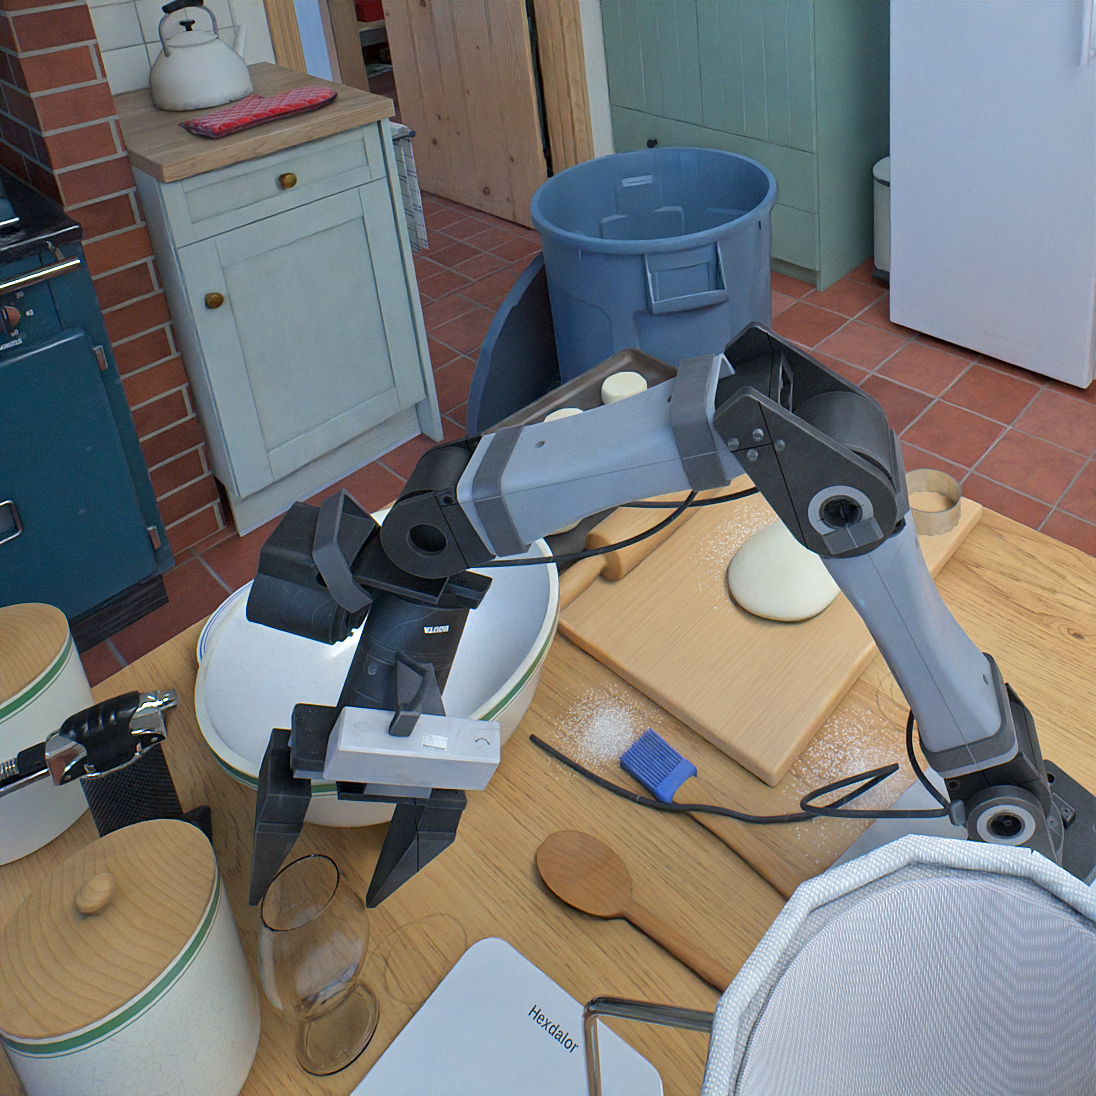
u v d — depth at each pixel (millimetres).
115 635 1905
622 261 1916
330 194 2114
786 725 814
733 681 856
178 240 1883
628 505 677
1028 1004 370
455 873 728
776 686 850
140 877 583
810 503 543
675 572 979
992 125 2443
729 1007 328
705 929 686
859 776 739
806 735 809
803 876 717
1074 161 2329
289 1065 620
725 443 533
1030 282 2498
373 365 2278
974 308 2633
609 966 666
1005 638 911
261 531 2166
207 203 1921
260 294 2037
